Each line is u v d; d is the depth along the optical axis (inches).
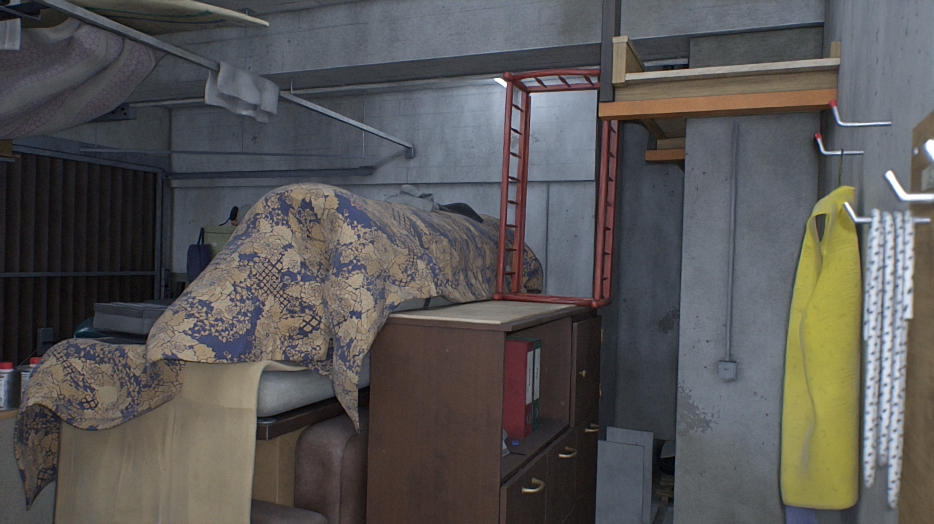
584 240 194.88
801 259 63.50
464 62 136.20
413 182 214.21
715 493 115.57
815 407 58.15
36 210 206.99
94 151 223.90
